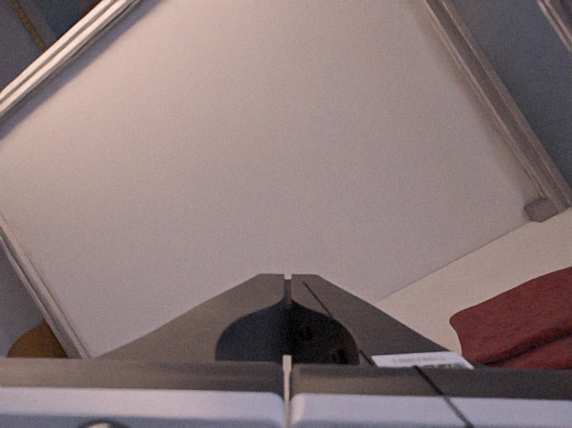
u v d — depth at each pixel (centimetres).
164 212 96.8
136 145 96.3
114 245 100.9
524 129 74.7
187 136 93.3
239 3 87.1
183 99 92.4
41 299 103.9
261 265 93.2
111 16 90.0
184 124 93.1
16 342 124.0
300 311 9.3
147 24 92.1
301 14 84.6
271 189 90.5
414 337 7.6
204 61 90.3
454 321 51.8
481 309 51.7
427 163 82.8
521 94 153.5
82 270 103.8
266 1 85.8
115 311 103.2
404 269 86.3
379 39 81.9
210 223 94.6
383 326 8.1
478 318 50.0
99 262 102.4
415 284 84.4
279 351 9.8
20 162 103.9
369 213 86.5
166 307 99.8
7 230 103.6
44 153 102.0
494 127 79.3
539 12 121.0
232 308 9.0
